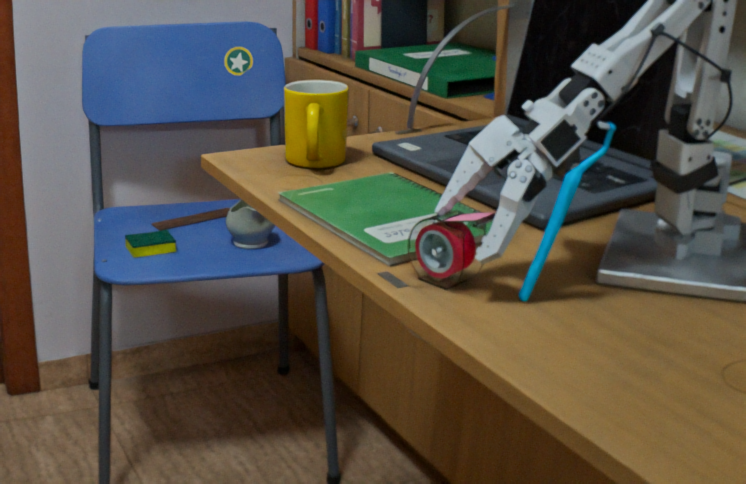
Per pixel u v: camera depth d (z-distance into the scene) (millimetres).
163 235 1686
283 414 1922
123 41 1888
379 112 1701
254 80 1923
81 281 2022
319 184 1092
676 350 646
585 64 770
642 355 645
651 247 816
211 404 1972
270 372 2106
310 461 1743
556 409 585
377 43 1899
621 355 649
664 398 581
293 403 1966
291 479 1685
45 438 1837
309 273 2038
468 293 781
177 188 2060
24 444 1812
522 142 768
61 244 1992
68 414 1932
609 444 536
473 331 710
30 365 2006
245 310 2174
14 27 1878
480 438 1425
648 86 1058
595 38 1151
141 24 1967
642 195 967
